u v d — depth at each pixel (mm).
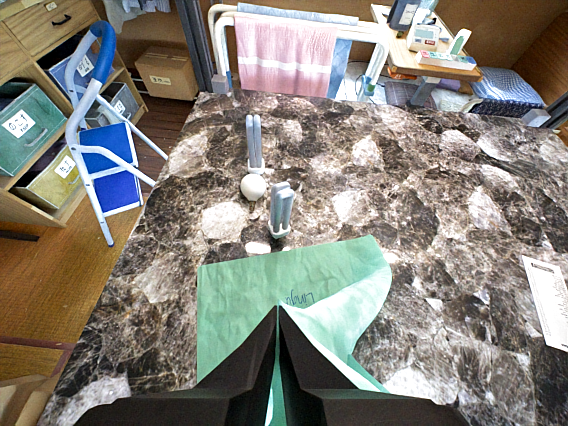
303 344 79
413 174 515
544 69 1462
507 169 546
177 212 419
